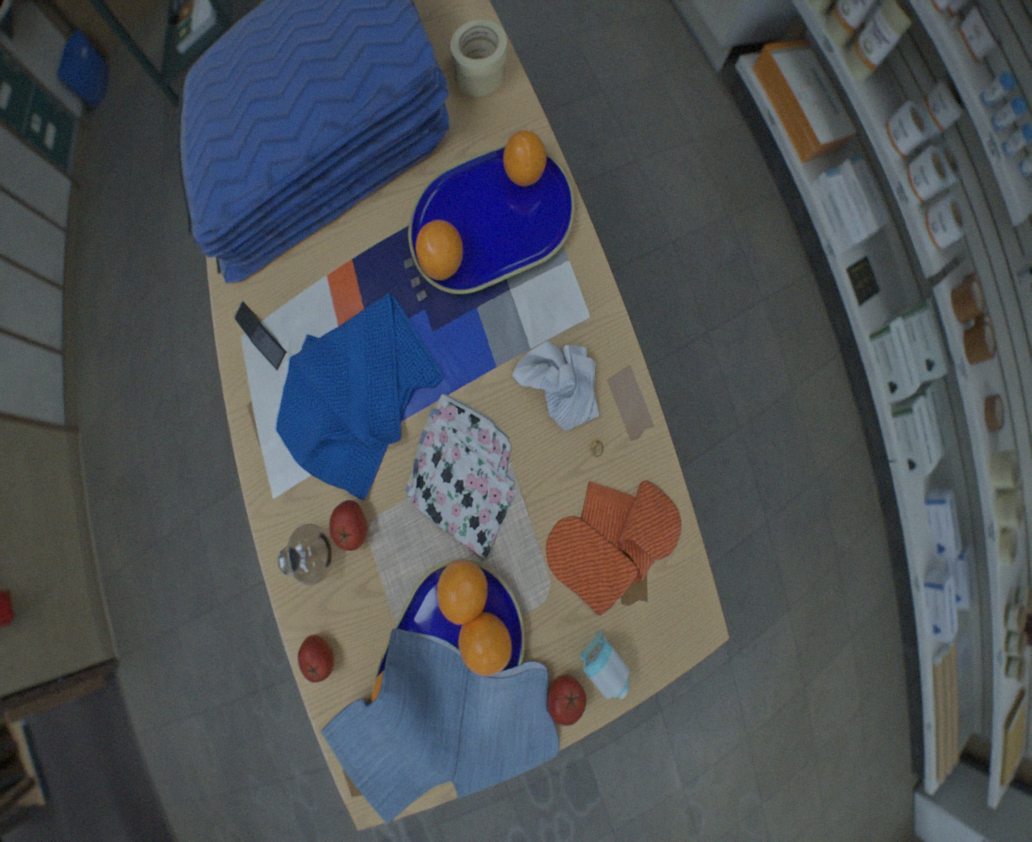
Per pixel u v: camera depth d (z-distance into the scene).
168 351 1.411
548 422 0.672
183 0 1.289
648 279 1.451
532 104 0.730
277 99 0.554
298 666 0.627
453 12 0.756
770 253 1.473
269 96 0.554
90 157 1.533
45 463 1.104
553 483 0.663
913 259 1.177
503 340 0.683
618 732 1.297
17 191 0.975
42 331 1.173
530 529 0.654
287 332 0.682
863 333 1.245
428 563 0.647
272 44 0.566
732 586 1.348
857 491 1.383
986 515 0.839
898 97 0.955
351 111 0.561
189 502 1.353
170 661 1.284
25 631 0.790
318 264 0.695
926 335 1.041
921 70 0.828
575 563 0.644
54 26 1.088
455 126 0.724
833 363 1.433
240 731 1.268
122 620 1.291
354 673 0.629
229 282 0.683
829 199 1.228
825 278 1.407
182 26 1.214
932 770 1.057
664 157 1.504
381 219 0.704
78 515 1.258
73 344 1.409
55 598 1.001
